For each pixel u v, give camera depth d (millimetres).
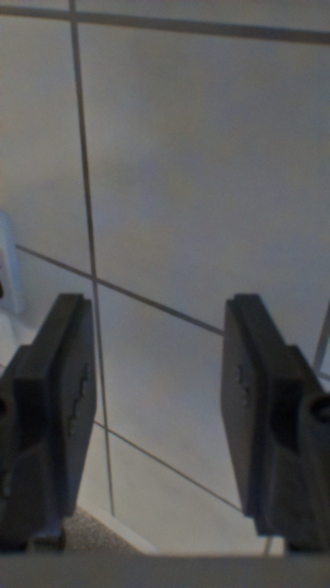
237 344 93
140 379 339
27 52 257
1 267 360
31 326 394
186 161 231
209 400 306
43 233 325
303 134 193
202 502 368
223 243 241
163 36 208
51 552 456
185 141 226
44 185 301
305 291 227
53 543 447
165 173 242
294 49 180
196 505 375
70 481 83
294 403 75
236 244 237
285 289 233
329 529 51
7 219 337
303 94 186
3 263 356
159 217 258
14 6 248
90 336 107
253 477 81
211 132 216
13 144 299
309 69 180
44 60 253
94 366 114
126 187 261
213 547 390
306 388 85
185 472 362
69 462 82
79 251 311
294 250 220
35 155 292
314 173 198
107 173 265
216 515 365
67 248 317
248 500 83
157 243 268
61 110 263
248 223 227
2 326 424
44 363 77
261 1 179
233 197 225
